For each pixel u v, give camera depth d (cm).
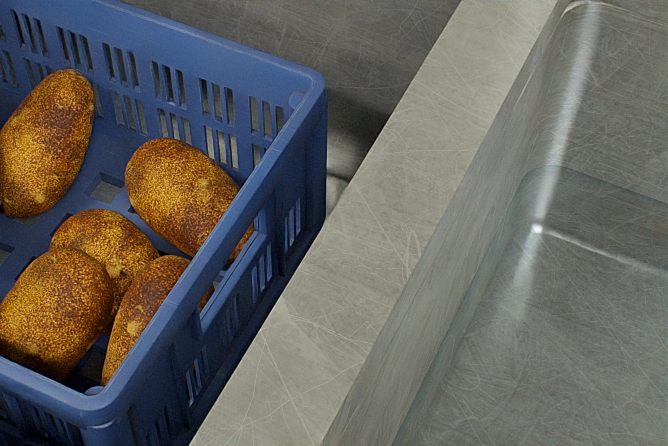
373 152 58.9
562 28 72.3
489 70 62.8
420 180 57.8
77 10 85.8
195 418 79.6
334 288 53.6
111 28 85.6
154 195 87.4
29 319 77.6
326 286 53.7
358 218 56.2
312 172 84.1
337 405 49.9
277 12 85.4
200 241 85.7
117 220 84.4
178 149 88.5
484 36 64.4
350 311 52.9
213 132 89.6
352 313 52.8
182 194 86.6
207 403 80.4
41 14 88.2
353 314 52.8
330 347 51.7
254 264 80.9
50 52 91.4
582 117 79.5
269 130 96.4
